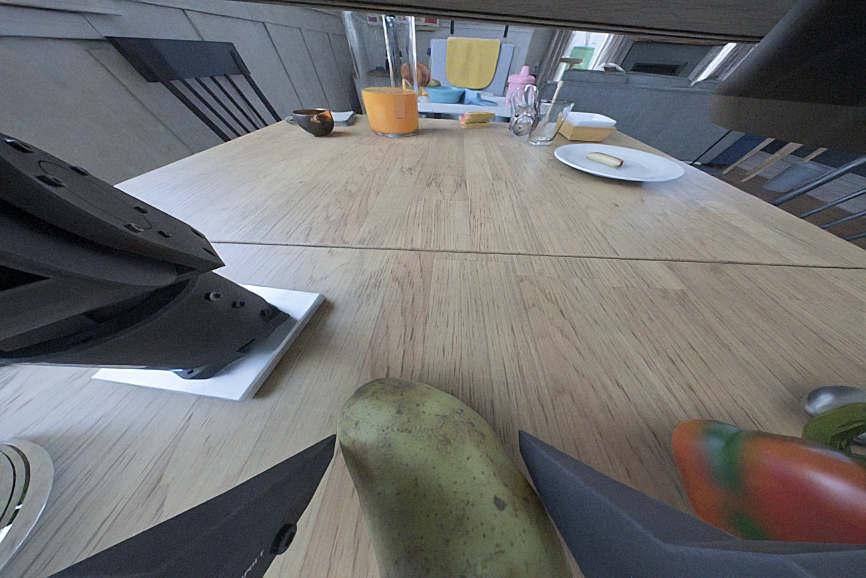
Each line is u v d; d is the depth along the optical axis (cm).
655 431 11.0
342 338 13.7
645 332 15.0
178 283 8.6
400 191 28.3
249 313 11.2
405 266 18.5
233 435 10.1
